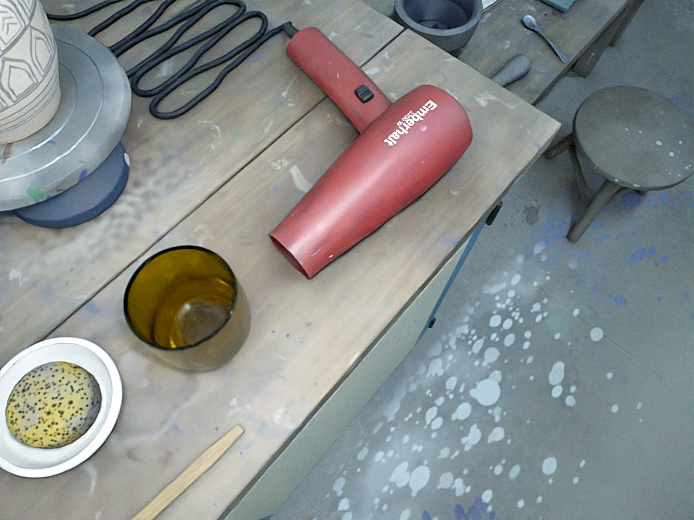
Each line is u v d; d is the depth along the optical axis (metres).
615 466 1.114
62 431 0.359
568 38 0.965
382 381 0.971
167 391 0.401
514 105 0.532
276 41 0.563
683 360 1.218
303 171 0.491
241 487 0.374
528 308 1.264
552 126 0.522
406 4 0.907
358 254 0.455
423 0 0.927
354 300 0.437
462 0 0.905
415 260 0.454
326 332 0.425
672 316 1.264
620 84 1.583
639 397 1.178
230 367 0.410
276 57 0.553
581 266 1.316
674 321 1.259
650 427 1.151
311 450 0.707
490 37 0.962
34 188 0.361
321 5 0.589
